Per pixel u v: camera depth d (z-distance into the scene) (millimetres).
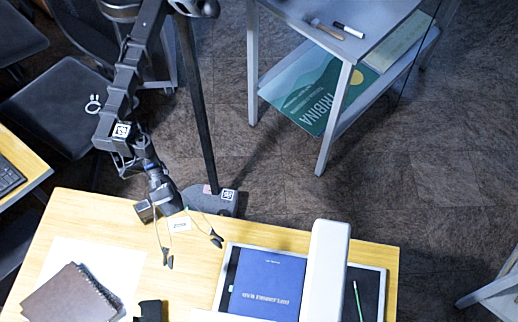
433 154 2336
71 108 1738
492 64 2638
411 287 2024
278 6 1484
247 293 1147
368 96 2077
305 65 2124
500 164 2342
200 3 887
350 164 2275
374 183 2238
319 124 1986
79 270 1145
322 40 1450
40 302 1110
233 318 712
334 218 2142
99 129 815
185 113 2333
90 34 1695
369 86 2099
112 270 1195
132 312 1153
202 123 1465
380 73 2142
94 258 1205
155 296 1175
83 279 1136
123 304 1160
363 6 1513
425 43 2250
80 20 1667
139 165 863
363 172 2260
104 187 2123
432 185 2257
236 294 1144
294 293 1155
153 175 900
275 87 2055
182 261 1219
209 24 2611
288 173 2228
